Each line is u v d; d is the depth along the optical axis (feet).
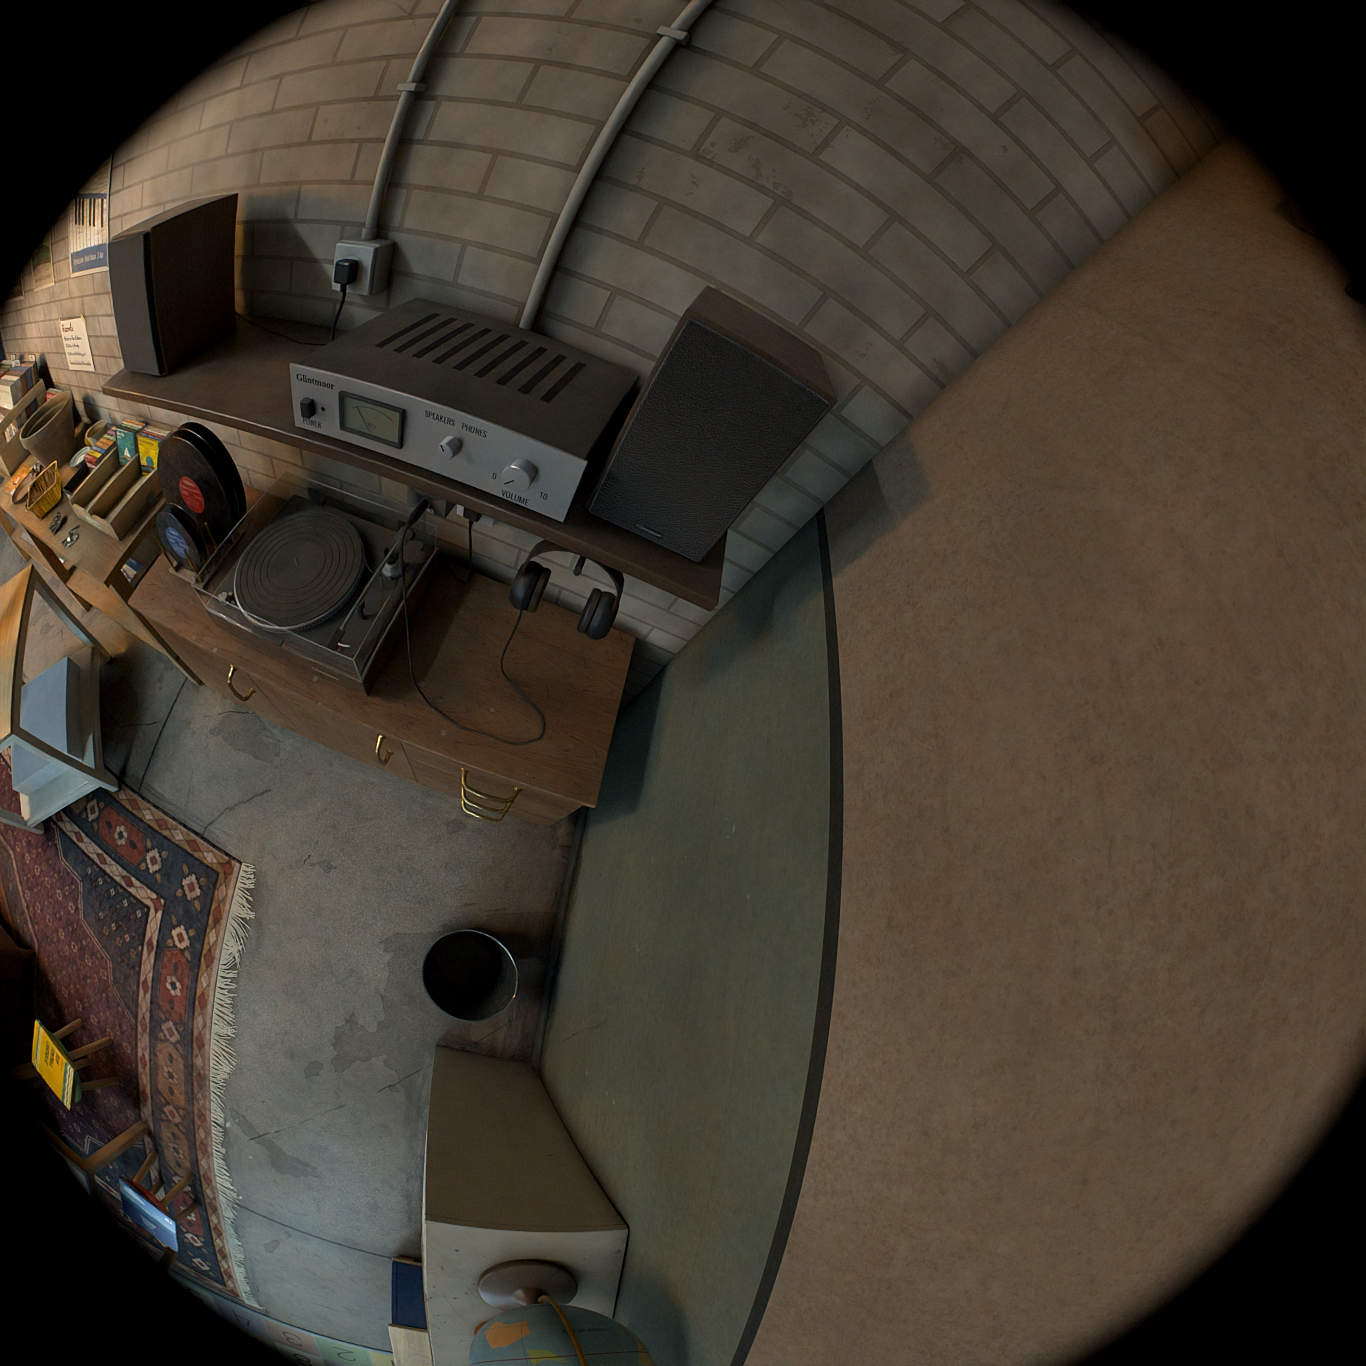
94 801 1.742
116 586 1.491
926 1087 0.716
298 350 1.263
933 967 0.907
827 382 1.227
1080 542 0.888
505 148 0.785
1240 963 0.237
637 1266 0.915
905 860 1.155
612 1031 2.332
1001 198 0.705
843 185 0.900
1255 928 0.239
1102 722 0.740
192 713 3.003
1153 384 0.610
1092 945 0.567
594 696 3.221
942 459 1.532
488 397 1.260
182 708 2.930
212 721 3.147
